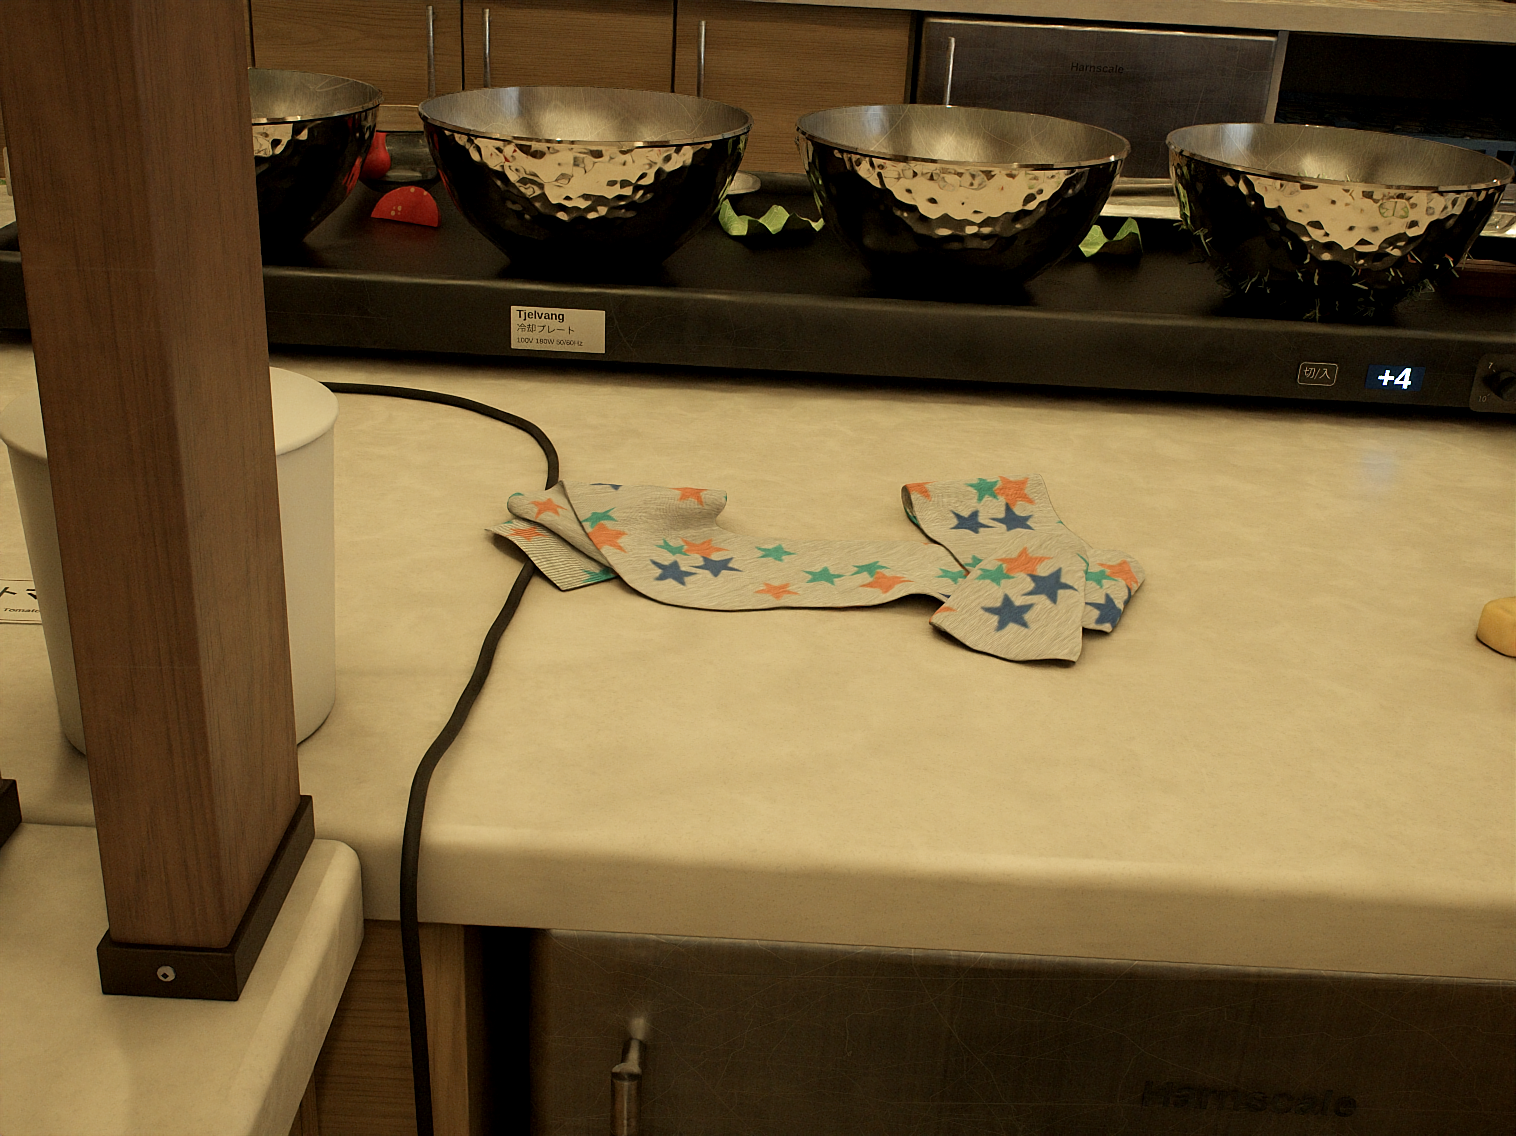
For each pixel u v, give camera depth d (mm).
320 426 609
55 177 412
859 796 637
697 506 846
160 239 419
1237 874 603
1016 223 1072
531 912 611
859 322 1062
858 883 602
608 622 762
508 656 727
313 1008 535
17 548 803
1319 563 866
